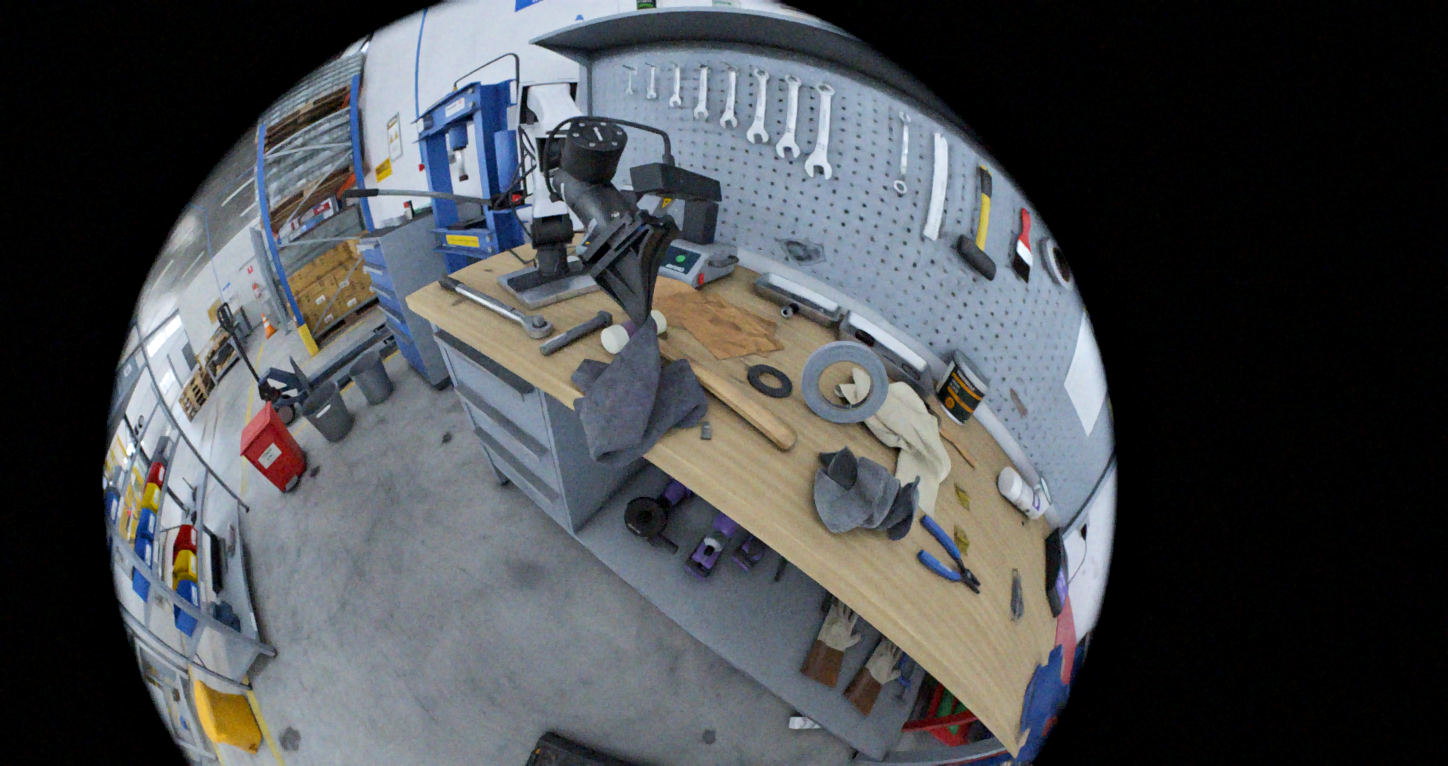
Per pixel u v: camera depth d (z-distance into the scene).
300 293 1.998
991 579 0.243
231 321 0.924
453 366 0.858
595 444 0.376
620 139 0.190
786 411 0.413
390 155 1.207
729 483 0.347
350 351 2.045
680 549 1.026
